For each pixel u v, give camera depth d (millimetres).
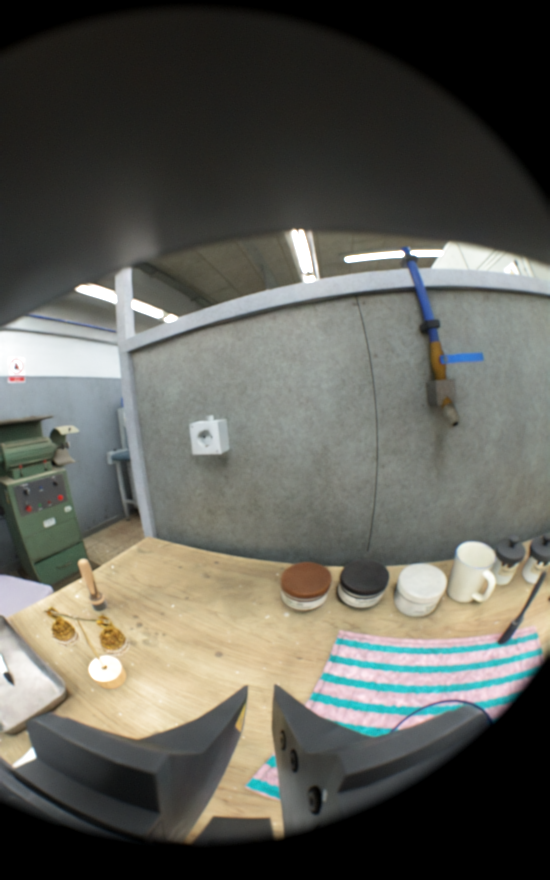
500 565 114
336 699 115
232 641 268
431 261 2240
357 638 199
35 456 1469
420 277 250
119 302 662
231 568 473
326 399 421
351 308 367
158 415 645
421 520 318
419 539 317
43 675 172
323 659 190
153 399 648
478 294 191
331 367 408
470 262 302
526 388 144
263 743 85
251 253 2656
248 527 537
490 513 210
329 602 300
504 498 187
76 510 2202
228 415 537
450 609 146
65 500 1564
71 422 2266
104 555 1889
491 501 211
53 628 191
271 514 504
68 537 1533
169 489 653
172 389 611
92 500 2392
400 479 347
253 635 274
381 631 192
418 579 217
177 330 560
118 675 191
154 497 688
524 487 147
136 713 141
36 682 154
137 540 2167
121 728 114
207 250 2997
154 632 301
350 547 407
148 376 649
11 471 1330
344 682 136
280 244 2808
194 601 378
